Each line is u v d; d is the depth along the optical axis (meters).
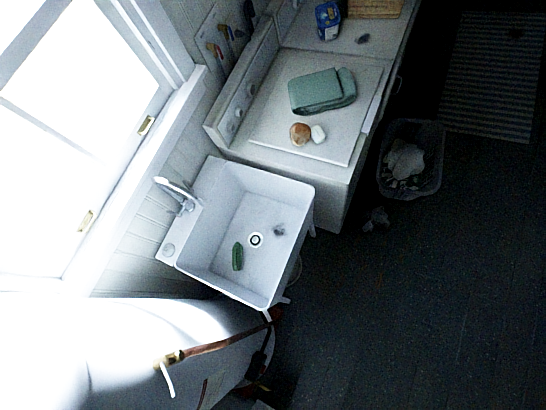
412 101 2.138
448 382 1.492
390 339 1.624
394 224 1.848
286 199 1.414
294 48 1.402
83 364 0.459
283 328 1.785
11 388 0.446
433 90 2.129
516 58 2.050
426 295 1.659
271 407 1.644
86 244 0.870
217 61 1.123
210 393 0.880
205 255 1.375
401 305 1.672
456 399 1.460
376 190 1.959
